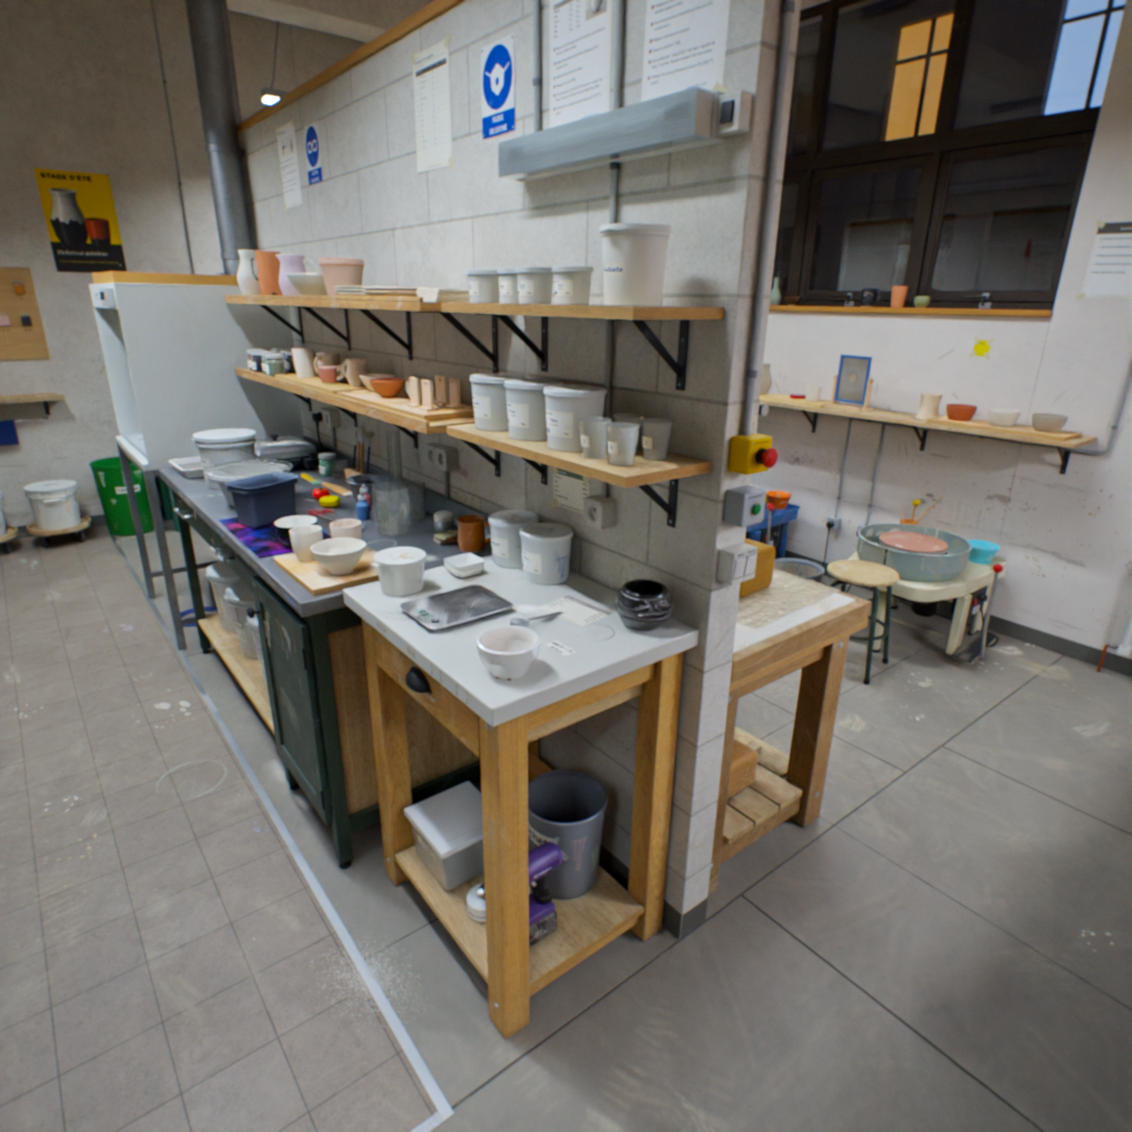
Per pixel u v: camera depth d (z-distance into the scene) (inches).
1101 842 88.54
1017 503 137.34
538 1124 57.33
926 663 132.29
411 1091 59.58
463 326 75.55
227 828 88.70
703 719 65.37
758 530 165.13
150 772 98.89
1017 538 138.60
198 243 199.02
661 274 52.27
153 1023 64.83
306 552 76.66
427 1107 58.42
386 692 72.03
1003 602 143.03
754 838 84.73
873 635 122.36
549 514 77.21
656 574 65.67
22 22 165.43
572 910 71.65
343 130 97.26
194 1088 59.56
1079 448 127.55
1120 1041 64.51
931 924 76.43
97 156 180.39
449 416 75.95
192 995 67.47
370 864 83.40
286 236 122.14
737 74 48.93
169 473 117.98
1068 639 135.10
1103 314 120.93
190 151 192.02
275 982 68.88
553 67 62.83
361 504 93.76
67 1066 61.11
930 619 150.91
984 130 135.11
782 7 47.19
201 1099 58.76
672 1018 65.98
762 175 50.61
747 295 53.13
